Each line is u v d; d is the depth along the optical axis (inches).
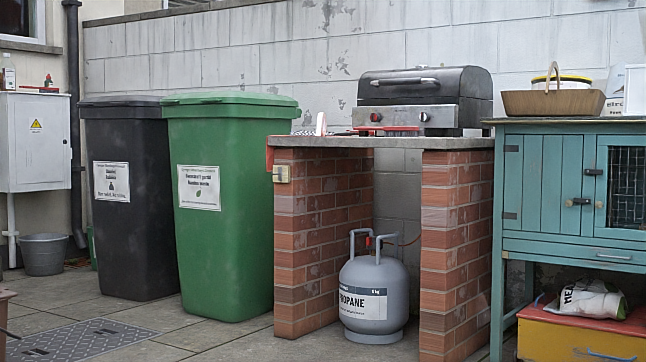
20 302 129.71
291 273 105.98
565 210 88.49
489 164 103.26
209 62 149.69
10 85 154.17
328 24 130.91
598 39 102.63
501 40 111.33
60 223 172.00
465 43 114.94
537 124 89.92
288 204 105.58
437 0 117.50
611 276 103.38
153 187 128.87
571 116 88.24
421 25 119.51
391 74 101.31
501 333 95.20
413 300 123.37
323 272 113.37
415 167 121.71
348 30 128.35
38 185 157.16
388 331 105.23
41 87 157.50
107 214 131.84
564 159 88.22
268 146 106.50
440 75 96.20
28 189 155.07
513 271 112.23
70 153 164.02
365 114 101.15
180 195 119.50
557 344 90.16
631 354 84.88
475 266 100.09
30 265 152.65
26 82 162.48
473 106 98.72
